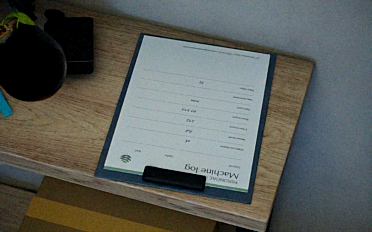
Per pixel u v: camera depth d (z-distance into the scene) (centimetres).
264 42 161.3
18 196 203.7
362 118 167.0
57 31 156.3
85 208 180.0
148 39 160.5
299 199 186.6
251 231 141.0
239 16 158.9
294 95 153.8
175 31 162.8
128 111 148.9
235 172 141.5
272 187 140.4
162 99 151.0
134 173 140.3
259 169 142.6
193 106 150.3
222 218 138.3
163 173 139.6
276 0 154.4
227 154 143.9
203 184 138.7
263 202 138.4
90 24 158.1
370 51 156.1
